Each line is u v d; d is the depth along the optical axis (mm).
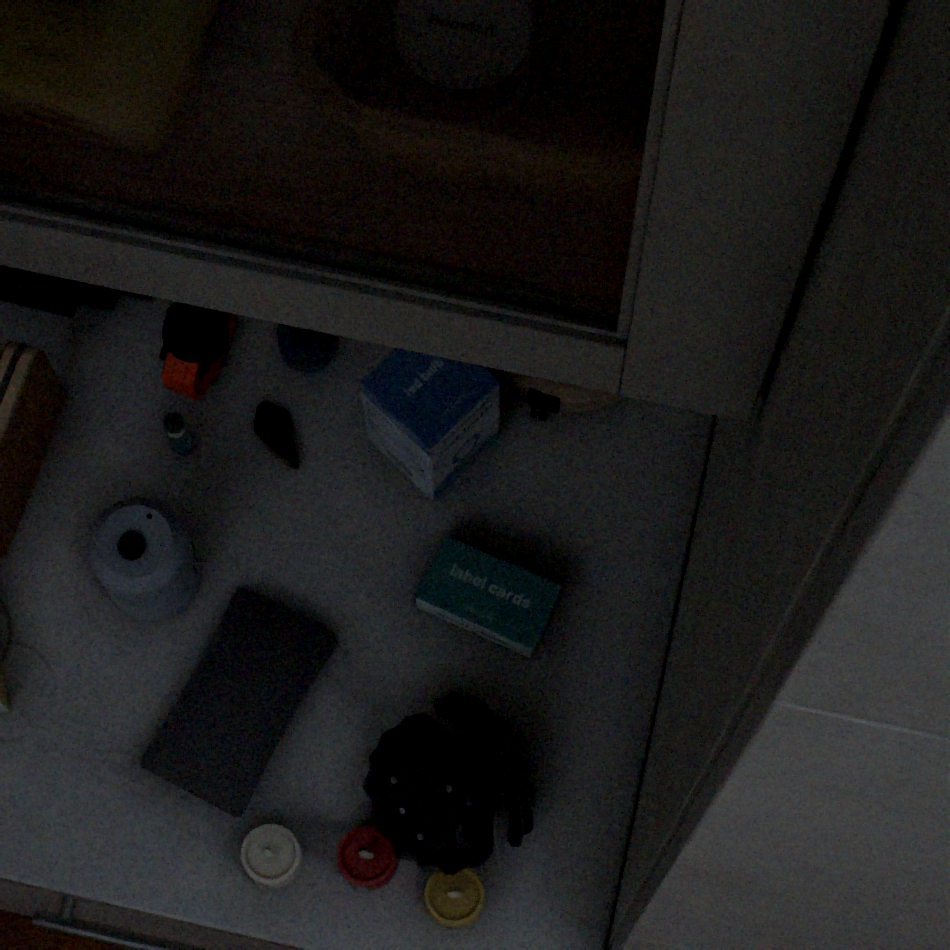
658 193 762
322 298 930
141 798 1475
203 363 1498
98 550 1433
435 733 1408
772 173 728
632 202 970
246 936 1458
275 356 1563
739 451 1079
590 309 914
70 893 1459
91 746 1485
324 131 980
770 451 822
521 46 941
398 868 1462
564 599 1513
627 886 1327
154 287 962
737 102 688
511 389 1555
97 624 1509
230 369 1560
